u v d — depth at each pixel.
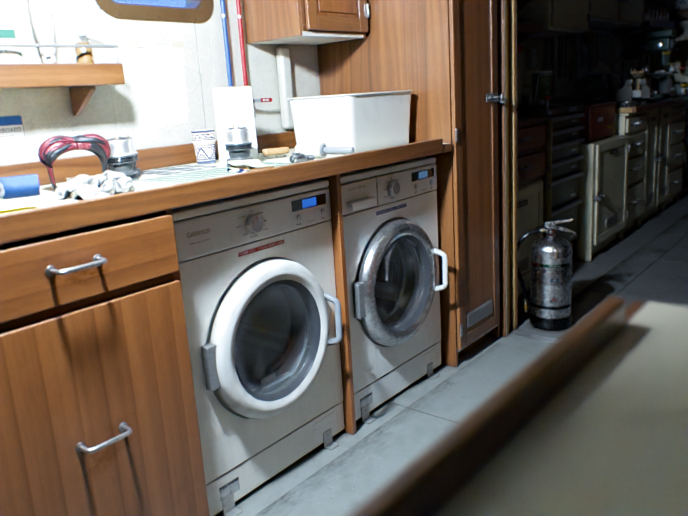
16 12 1.779
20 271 1.208
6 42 1.640
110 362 1.371
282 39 2.344
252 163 1.895
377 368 2.251
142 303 1.418
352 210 2.016
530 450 0.383
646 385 0.454
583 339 0.489
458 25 2.321
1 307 1.188
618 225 4.262
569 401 0.439
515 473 0.362
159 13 2.113
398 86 2.487
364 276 2.096
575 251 3.976
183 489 1.555
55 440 1.293
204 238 1.612
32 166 1.838
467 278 2.564
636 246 4.247
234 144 1.982
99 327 1.344
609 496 0.336
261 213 1.753
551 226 2.866
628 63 5.808
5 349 1.201
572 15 4.051
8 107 1.786
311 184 1.900
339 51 2.635
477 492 0.347
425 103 2.426
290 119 2.573
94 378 1.346
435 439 2.068
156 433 1.479
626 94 4.351
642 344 0.524
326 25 2.311
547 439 0.394
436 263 2.489
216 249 1.645
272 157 2.235
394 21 2.438
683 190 6.004
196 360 1.634
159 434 1.485
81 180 1.557
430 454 0.343
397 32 2.440
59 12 1.870
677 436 0.387
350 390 2.093
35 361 1.246
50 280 1.253
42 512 1.286
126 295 1.394
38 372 1.253
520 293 3.399
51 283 1.256
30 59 1.819
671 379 0.460
